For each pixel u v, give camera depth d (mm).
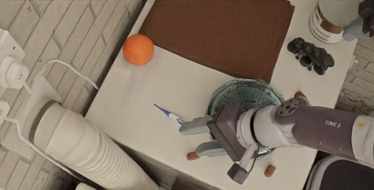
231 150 845
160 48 1242
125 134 1179
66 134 888
